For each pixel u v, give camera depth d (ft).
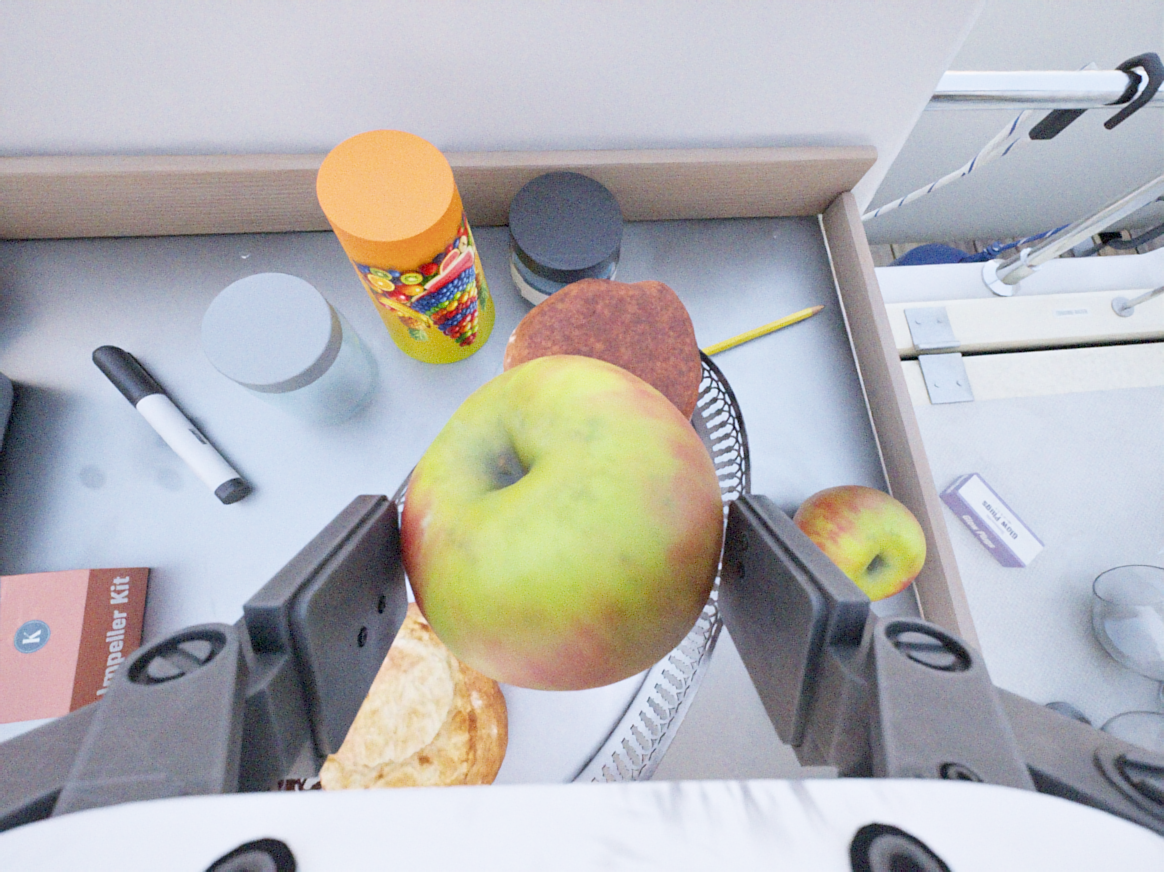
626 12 0.830
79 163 0.932
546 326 0.710
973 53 2.593
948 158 3.340
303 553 0.246
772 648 0.266
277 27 0.796
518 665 0.263
